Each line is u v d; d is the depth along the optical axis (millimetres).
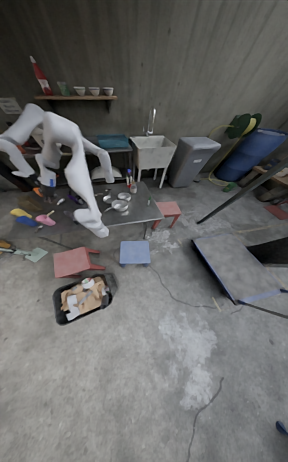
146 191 1069
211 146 1470
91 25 866
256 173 2017
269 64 1227
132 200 989
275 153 2058
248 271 1135
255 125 1603
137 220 855
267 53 1153
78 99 1111
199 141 1505
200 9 885
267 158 2175
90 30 882
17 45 885
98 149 868
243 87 1364
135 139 1606
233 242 1332
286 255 1021
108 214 884
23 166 663
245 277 1101
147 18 880
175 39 985
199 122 1633
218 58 1125
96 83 1130
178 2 846
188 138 1567
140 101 1312
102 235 720
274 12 953
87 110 1300
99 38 919
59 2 775
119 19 864
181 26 935
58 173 1924
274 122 1837
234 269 1144
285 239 1073
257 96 1473
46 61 970
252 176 2085
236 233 1624
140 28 912
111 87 1173
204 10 892
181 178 2002
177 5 855
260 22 985
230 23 963
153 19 888
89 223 569
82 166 421
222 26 969
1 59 925
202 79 1239
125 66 1068
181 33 964
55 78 1059
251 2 896
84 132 1491
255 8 922
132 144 1605
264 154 1849
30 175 720
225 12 915
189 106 1439
